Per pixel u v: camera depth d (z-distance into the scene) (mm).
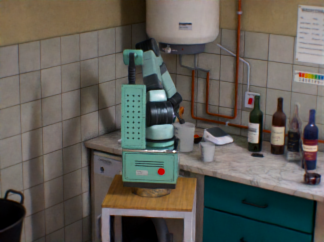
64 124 4068
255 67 4228
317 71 4018
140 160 3537
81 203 4293
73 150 4163
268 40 4147
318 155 4030
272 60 4158
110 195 3614
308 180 3568
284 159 3956
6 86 3676
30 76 3800
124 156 3542
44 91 3901
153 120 3525
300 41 4038
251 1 4163
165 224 4024
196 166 3826
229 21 4268
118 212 3500
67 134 4101
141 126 3497
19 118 3783
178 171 3633
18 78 3734
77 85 4105
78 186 4247
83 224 4338
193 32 4008
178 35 4006
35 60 3811
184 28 3994
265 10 4125
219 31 4314
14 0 3633
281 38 4100
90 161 4300
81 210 4303
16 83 3728
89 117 4231
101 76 4260
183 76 4518
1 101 3664
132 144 3523
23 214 3283
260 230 3707
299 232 3586
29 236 3980
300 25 4019
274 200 3628
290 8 4038
